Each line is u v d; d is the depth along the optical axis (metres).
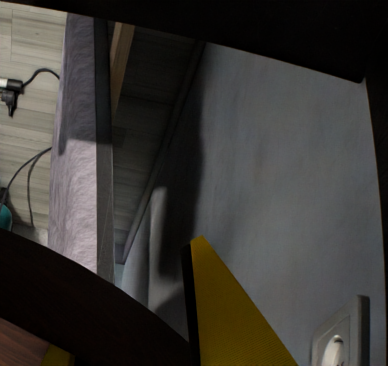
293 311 0.579
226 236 0.917
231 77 1.068
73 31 1.322
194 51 1.490
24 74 1.749
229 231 0.904
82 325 0.073
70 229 1.109
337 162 0.532
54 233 1.612
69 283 0.083
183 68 1.594
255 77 0.893
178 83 1.647
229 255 0.877
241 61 1.004
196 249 0.091
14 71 1.746
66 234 1.120
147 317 0.089
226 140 1.033
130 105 1.767
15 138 2.016
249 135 0.881
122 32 1.132
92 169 1.142
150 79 1.659
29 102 1.850
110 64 1.250
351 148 0.503
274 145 0.746
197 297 0.081
